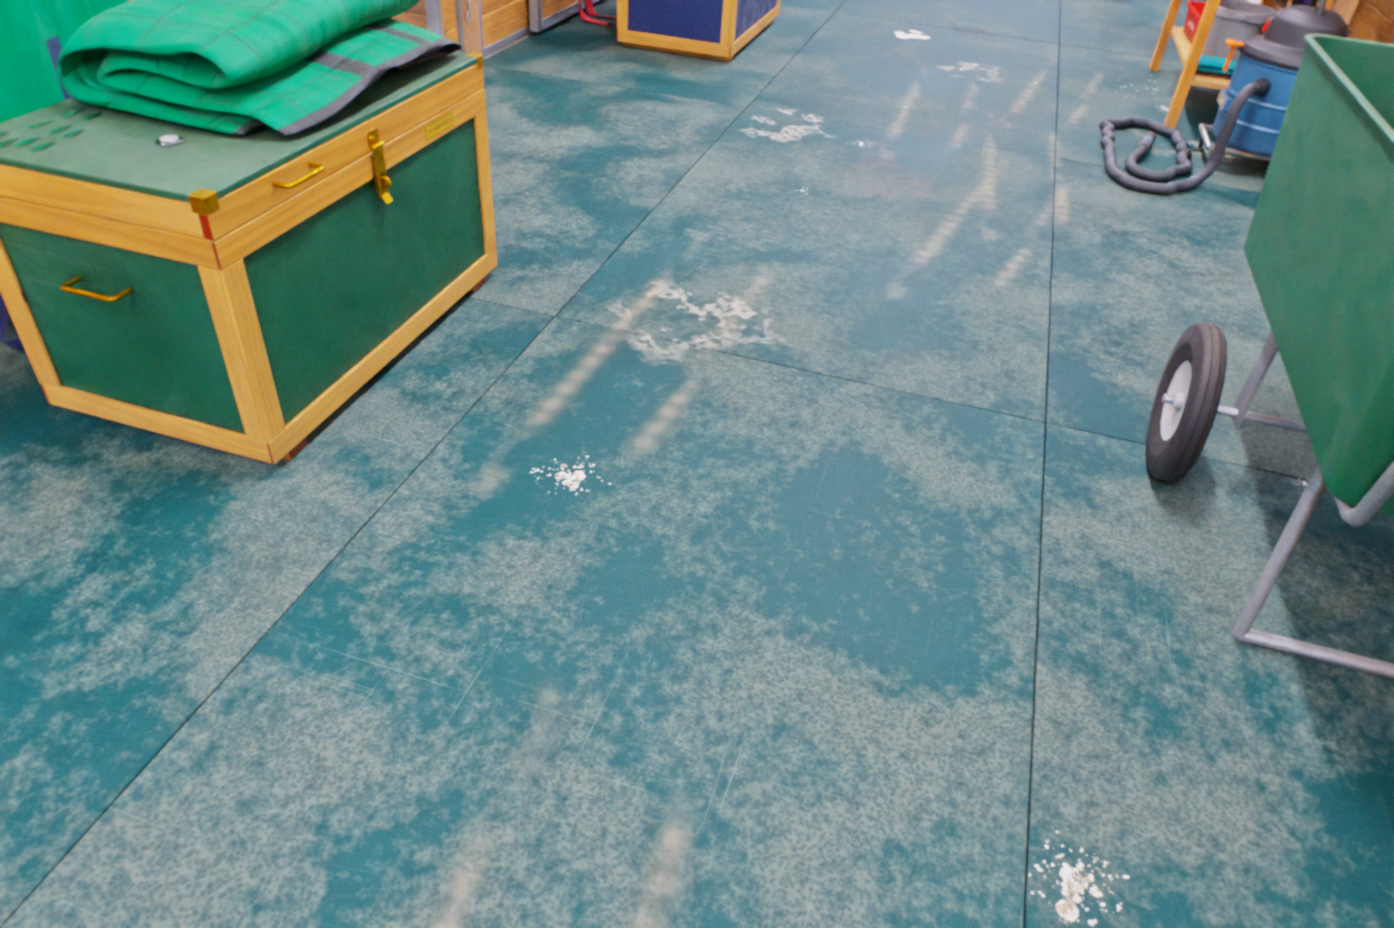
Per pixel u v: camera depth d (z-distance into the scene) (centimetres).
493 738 138.7
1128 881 126.9
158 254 157.2
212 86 164.2
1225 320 257.5
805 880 124.4
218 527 169.9
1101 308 258.3
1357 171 143.0
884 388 219.7
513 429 198.4
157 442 187.8
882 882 124.8
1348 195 145.1
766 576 168.7
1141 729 147.0
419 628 154.3
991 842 130.3
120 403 183.8
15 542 163.7
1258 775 141.5
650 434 200.0
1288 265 168.5
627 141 337.3
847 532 179.3
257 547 166.5
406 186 201.9
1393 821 136.5
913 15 521.4
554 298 243.7
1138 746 144.5
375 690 144.1
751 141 345.2
